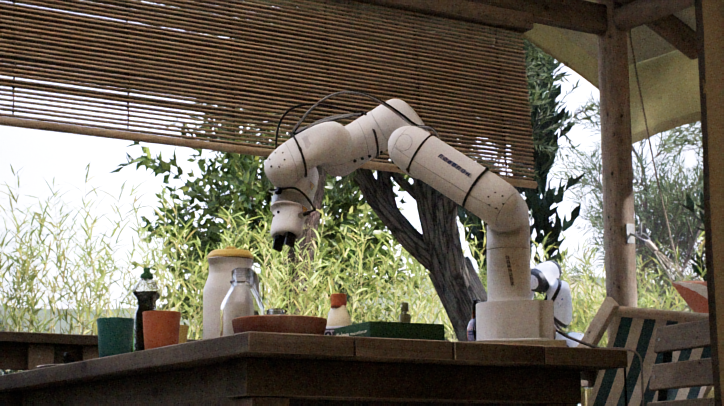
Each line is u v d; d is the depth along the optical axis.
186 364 2.492
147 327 2.903
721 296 1.414
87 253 18.215
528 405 2.686
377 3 4.887
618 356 2.636
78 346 4.159
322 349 2.319
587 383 5.110
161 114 4.370
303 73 4.675
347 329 2.513
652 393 4.041
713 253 1.419
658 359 4.007
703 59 1.447
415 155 2.677
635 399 4.013
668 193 49.709
